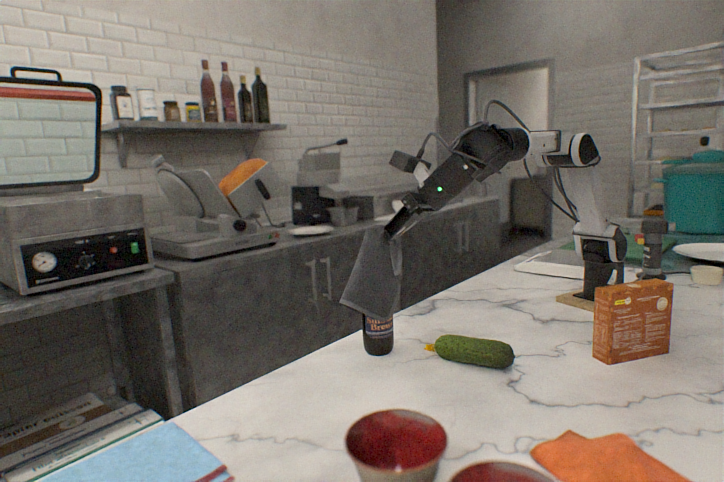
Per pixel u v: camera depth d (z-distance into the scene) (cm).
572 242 168.1
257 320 200.5
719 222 172.7
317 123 310.3
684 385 68.8
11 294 151.2
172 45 232.6
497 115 573.0
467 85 518.3
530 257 154.8
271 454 57.9
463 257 334.7
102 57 209.0
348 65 328.2
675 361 76.5
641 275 122.9
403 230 80.9
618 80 419.0
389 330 84.0
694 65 380.6
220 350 187.7
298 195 274.0
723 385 68.2
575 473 48.3
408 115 386.4
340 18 318.8
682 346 81.9
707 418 60.4
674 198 182.3
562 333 90.4
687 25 379.2
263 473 54.4
